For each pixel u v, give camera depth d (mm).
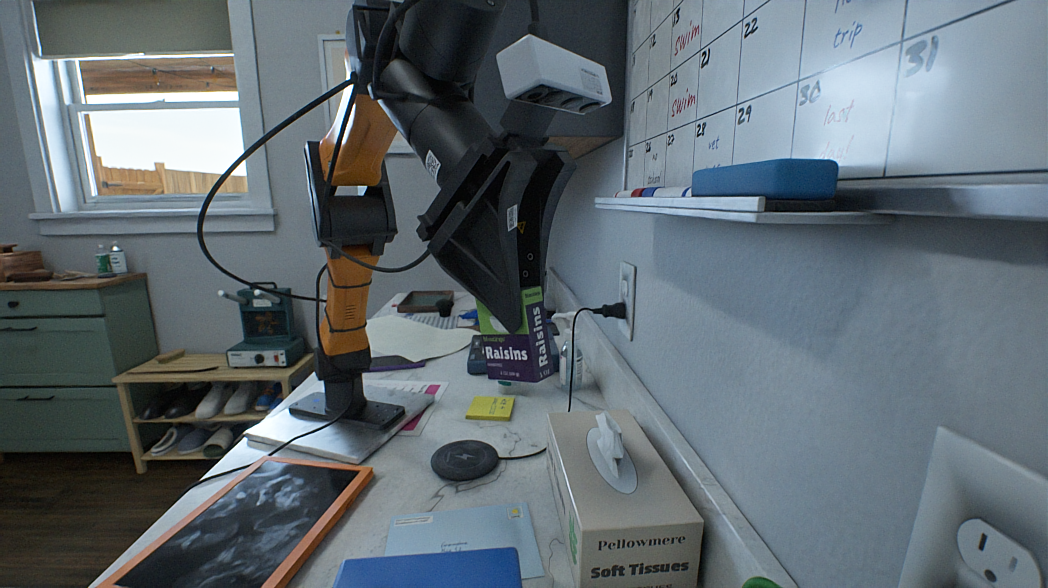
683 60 470
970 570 188
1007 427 179
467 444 670
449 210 325
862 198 233
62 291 1941
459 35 269
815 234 295
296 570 440
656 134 558
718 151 400
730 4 370
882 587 241
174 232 2184
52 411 2067
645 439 539
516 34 704
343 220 523
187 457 2096
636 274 697
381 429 703
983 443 188
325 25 2036
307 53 2057
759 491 365
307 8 2016
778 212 227
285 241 2240
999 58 167
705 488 423
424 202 2235
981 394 189
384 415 732
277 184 2178
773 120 317
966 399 196
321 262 2272
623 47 716
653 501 428
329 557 467
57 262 2199
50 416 2072
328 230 516
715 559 399
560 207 1560
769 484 351
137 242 2200
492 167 288
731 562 370
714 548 401
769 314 350
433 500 559
